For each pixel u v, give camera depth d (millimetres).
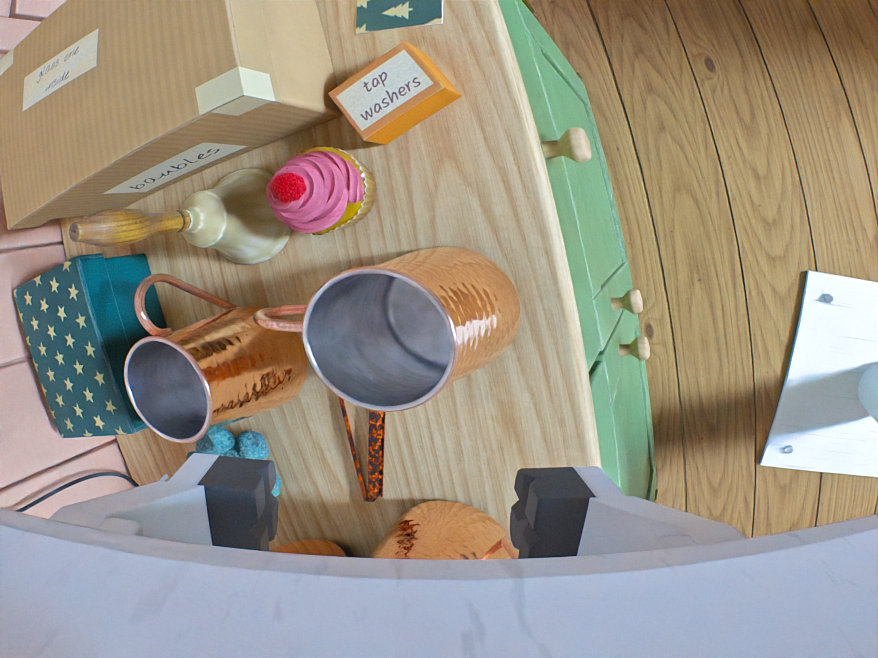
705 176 975
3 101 354
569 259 448
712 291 1022
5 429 431
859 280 896
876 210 861
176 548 51
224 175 422
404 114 332
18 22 418
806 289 942
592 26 969
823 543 53
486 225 362
